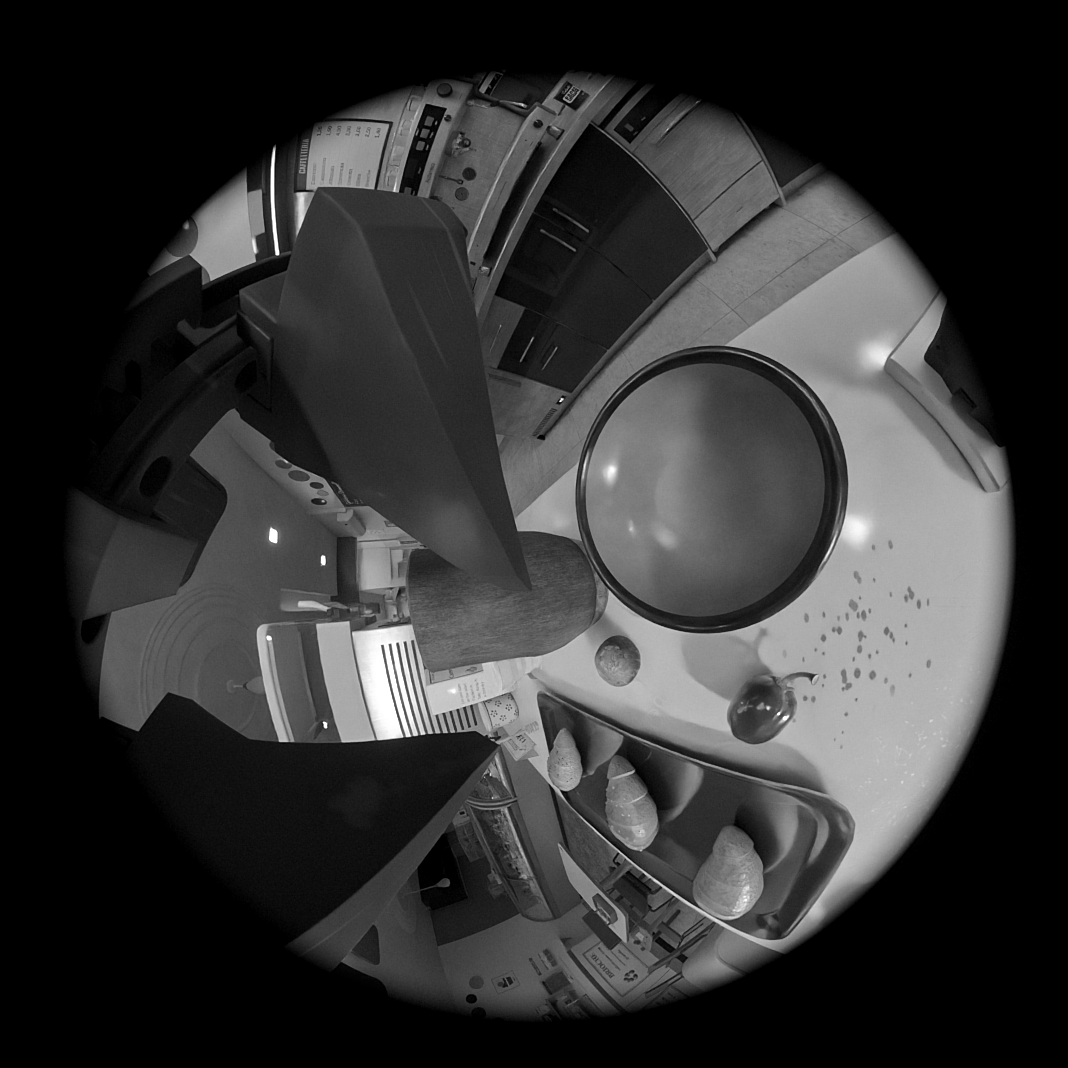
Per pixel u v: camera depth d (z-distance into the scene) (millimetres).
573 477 249
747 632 104
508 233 412
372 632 499
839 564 59
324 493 2508
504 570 52
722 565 97
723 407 82
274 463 1583
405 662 521
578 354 1055
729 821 74
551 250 488
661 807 131
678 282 614
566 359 1085
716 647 121
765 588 65
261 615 1461
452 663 144
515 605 152
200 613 673
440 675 406
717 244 353
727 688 110
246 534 1344
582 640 253
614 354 1118
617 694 203
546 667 335
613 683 166
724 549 98
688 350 71
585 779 243
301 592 2608
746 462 83
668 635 156
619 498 152
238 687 871
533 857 1608
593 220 362
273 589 1768
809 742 55
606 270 574
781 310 53
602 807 206
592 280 625
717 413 87
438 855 2353
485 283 636
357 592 4223
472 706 571
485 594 146
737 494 91
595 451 143
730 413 81
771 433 65
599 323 856
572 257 520
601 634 225
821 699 57
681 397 97
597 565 142
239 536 1235
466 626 139
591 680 240
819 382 53
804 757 54
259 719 968
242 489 1251
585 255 510
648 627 173
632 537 147
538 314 787
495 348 945
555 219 363
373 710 436
